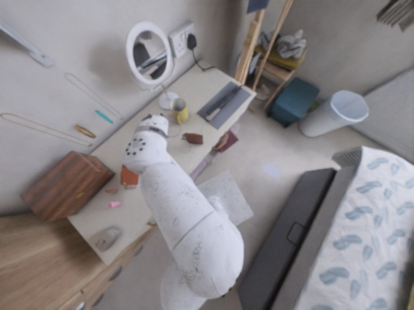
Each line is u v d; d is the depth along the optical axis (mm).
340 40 1039
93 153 541
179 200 151
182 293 165
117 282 1000
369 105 1170
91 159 481
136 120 594
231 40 872
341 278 520
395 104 1057
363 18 896
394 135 1221
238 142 1390
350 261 536
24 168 400
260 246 1094
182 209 143
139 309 953
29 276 357
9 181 391
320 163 1335
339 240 579
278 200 1212
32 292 338
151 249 1071
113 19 348
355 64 1087
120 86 476
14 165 376
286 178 1279
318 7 984
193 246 120
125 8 353
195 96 643
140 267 1032
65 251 464
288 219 1013
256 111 1519
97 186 469
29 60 283
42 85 321
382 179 644
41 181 406
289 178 1279
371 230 566
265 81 1666
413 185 631
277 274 781
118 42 388
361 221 587
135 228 458
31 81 303
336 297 498
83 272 450
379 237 558
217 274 107
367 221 582
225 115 609
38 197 391
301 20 1093
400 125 1139
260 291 800
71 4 280
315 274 551
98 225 458
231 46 921
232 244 127
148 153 217
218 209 402
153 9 406
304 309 512
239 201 651
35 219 482
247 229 1132
